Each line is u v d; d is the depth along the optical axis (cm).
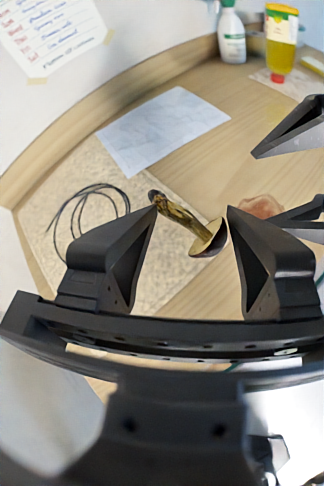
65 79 35.3
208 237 13.5
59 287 7.6
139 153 42.6
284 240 7.7
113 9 24.8
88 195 42.8
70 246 8.2
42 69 29.7
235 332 5.8
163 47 40.6
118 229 9.7
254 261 10.8
